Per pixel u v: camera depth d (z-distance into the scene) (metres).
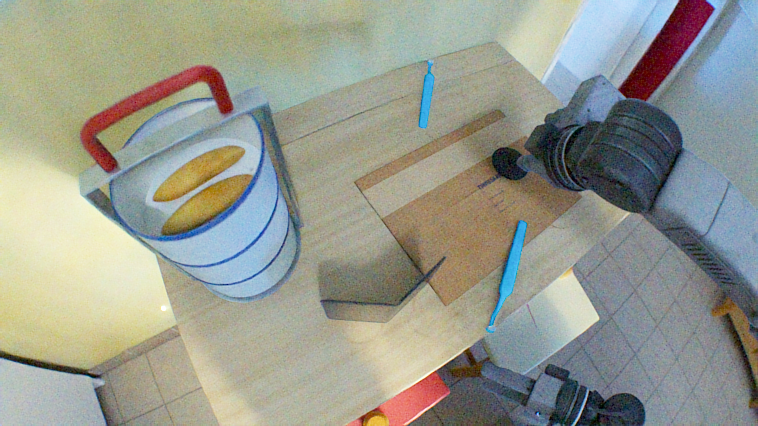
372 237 0.442
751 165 1.117
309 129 0.515
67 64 0.258
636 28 1.220
